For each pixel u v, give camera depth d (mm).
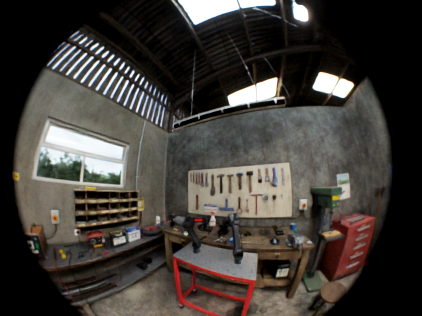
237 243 736
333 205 658
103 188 1168
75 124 777
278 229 1206
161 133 2385
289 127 1416
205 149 2070
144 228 1496
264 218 1402
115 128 1364
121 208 1277
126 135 1564
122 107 1439
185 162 2236
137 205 1503
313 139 1202
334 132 995
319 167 1121
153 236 1402
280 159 1445
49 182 484
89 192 962
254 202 1519
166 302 700
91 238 711
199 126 2225
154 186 2105
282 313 340
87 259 493
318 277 551
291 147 1378
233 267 616
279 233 1041
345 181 839
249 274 511
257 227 1424
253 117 1728
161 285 990
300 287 590
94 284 470
